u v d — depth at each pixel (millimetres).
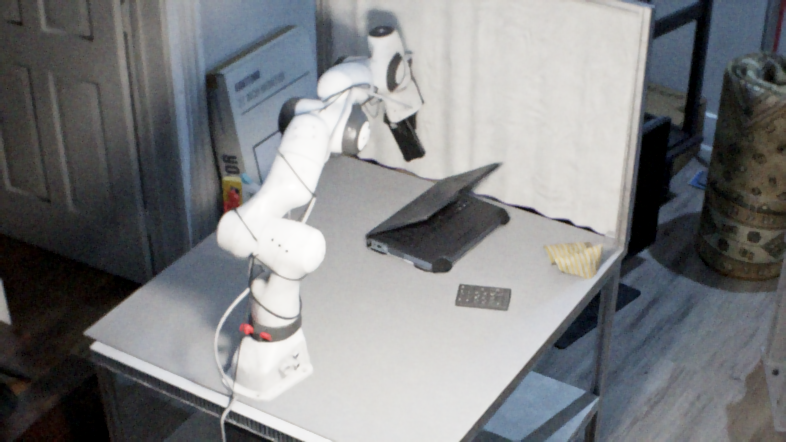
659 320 4362
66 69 3961
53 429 3199
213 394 2842
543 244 3357
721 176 4405
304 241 2655
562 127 3277
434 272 3212
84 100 4011
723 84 4262
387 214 3447
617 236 3341
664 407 4004
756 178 4297
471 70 3319
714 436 3905
